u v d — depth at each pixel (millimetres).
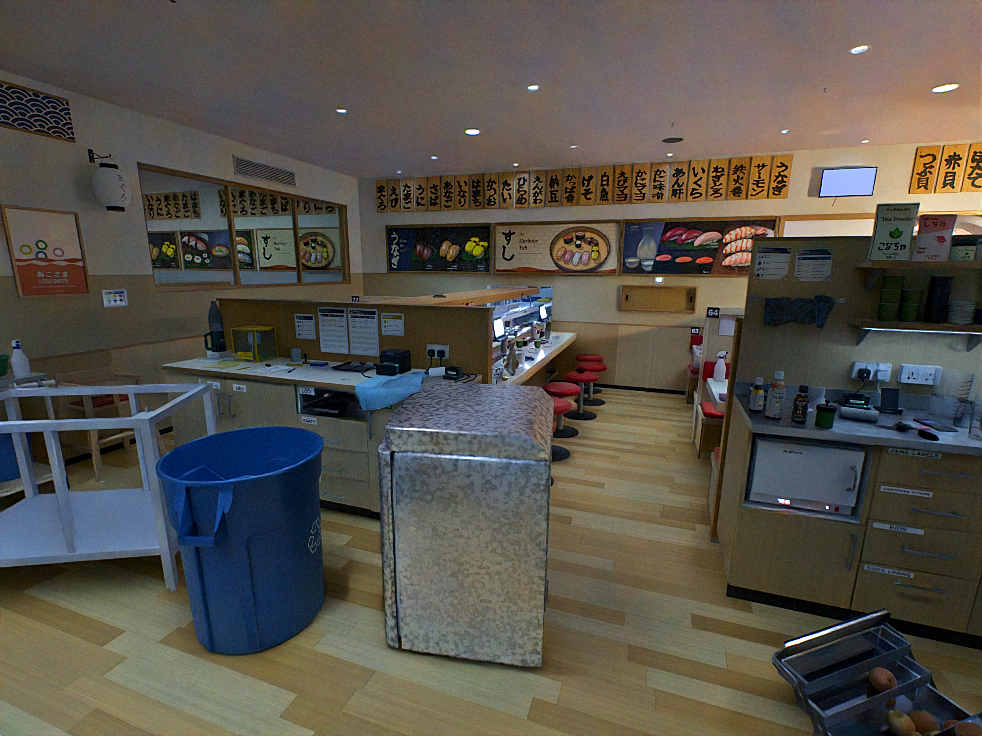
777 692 1755
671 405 5472
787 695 1743
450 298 4002
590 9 2346
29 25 2551
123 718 1632
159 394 4314
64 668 1832
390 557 1819
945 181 4687
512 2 2290
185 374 3139
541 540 1693
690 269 5618
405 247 6798
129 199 3704
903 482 1892
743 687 1775
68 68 3105
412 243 6749
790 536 2076
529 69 3057
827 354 2318
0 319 3239
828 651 1722
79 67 3087
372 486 2805
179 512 1679
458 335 2993
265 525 1795
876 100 3554
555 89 3393
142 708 1669
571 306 6191
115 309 3922
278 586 1894
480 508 1702
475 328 2945
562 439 4347
